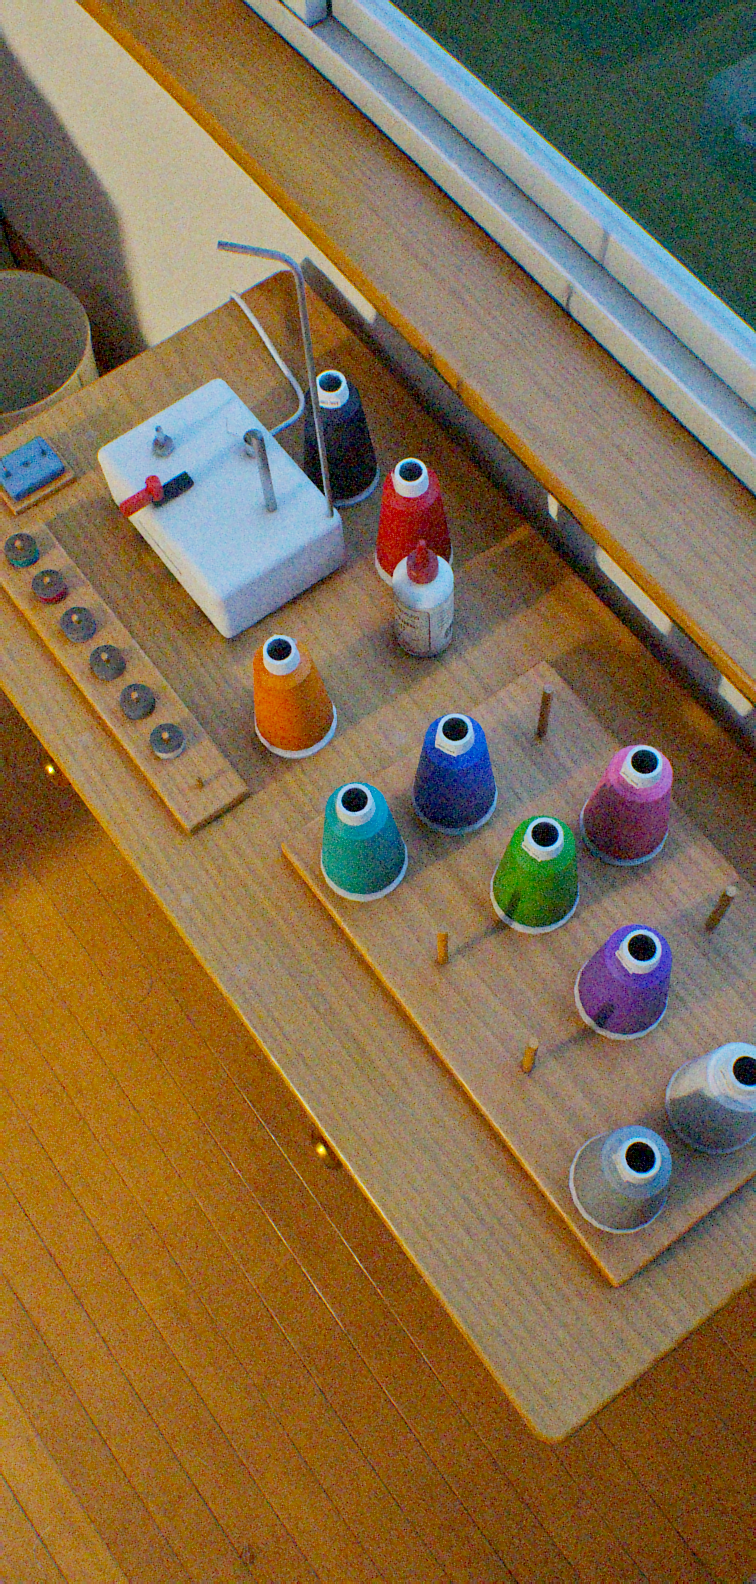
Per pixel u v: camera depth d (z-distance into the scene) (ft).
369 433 3.630
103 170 5.275
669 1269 2.987
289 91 3.750
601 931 3.219
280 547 3.430
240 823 3.410
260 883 3.349
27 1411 5.234
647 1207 2.777
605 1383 2.907
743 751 3.606
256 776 3.456
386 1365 5.251
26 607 3.610
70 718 3.535
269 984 3.253
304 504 3.474
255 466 3.522
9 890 6.022
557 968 3.189
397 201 3.588
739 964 3.178
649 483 3.239
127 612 3.647
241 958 3.279
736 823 3.364
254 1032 3.215
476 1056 3.119
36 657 3.605
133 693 3.438
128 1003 5.813
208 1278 5.391
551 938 3.216
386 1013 3.217
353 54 3.695
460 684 3.533
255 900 3.333
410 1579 4.976
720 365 3.217
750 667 3.049
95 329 6.834
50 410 3.900
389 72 3.665
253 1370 5.261
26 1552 5.049
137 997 5.821
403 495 3.354
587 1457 5.108
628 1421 5.149
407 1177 3.077
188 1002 5.804
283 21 3.782
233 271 4.725
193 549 3.436
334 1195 5.490
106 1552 5.042
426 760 3.089
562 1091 3.083
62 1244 5.459
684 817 3.318
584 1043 3.122
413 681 3.541
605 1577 4.955
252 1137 5.586
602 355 3.381
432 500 3.368
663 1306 2.959
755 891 3.247
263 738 3.476
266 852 3.378
